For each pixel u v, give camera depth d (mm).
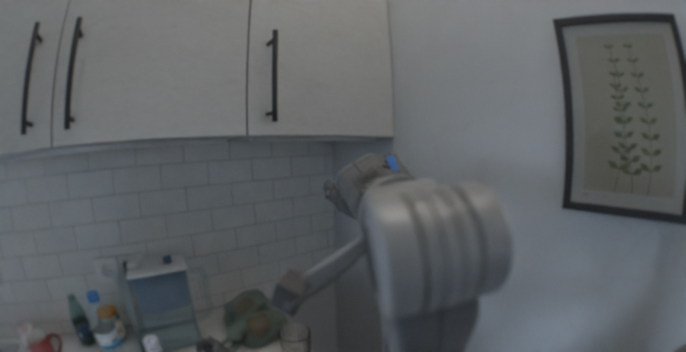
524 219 532
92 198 579
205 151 787
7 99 226
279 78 578
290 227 996
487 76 569
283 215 975
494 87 559
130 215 655
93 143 364
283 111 593
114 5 337
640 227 311
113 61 362
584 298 406
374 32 741
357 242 200
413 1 697
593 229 401
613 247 361
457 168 668
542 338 479
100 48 340
